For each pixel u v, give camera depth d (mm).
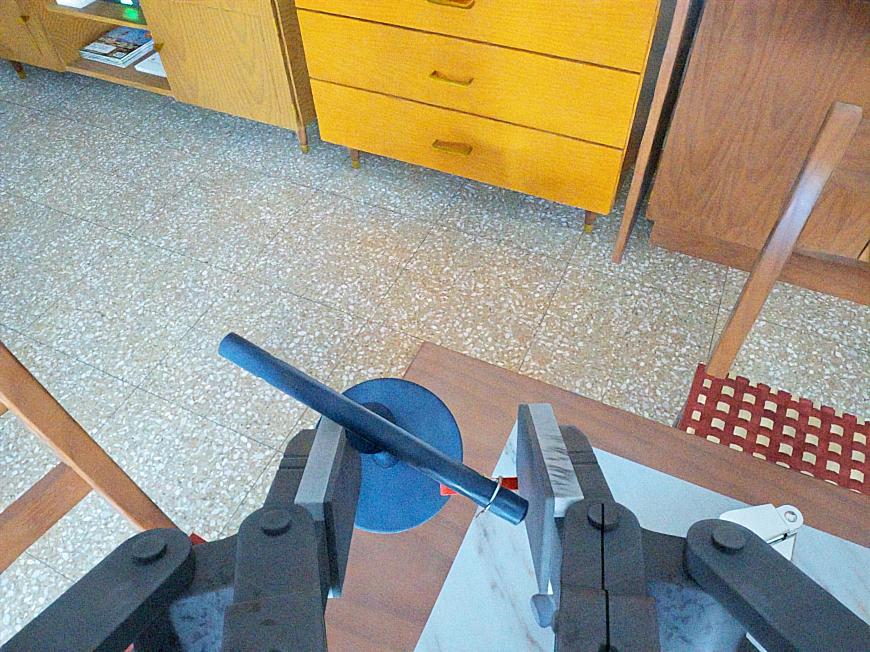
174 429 1362
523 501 117
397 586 399
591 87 1364
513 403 488
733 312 796
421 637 378
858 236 1381
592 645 72
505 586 397
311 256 1711
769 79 1226
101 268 1698
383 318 1560
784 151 1316
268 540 96
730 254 1622
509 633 379
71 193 1921
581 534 97
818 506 427
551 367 1452
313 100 1867
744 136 1331
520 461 140
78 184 1950
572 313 1558
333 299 1605
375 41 1515
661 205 1549
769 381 1413
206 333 1539
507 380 502
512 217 1800
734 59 1228
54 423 514
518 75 1418
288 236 1766
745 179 1400
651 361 1457
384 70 1566
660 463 452
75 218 1841
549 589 115
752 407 838
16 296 1636
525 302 1585
